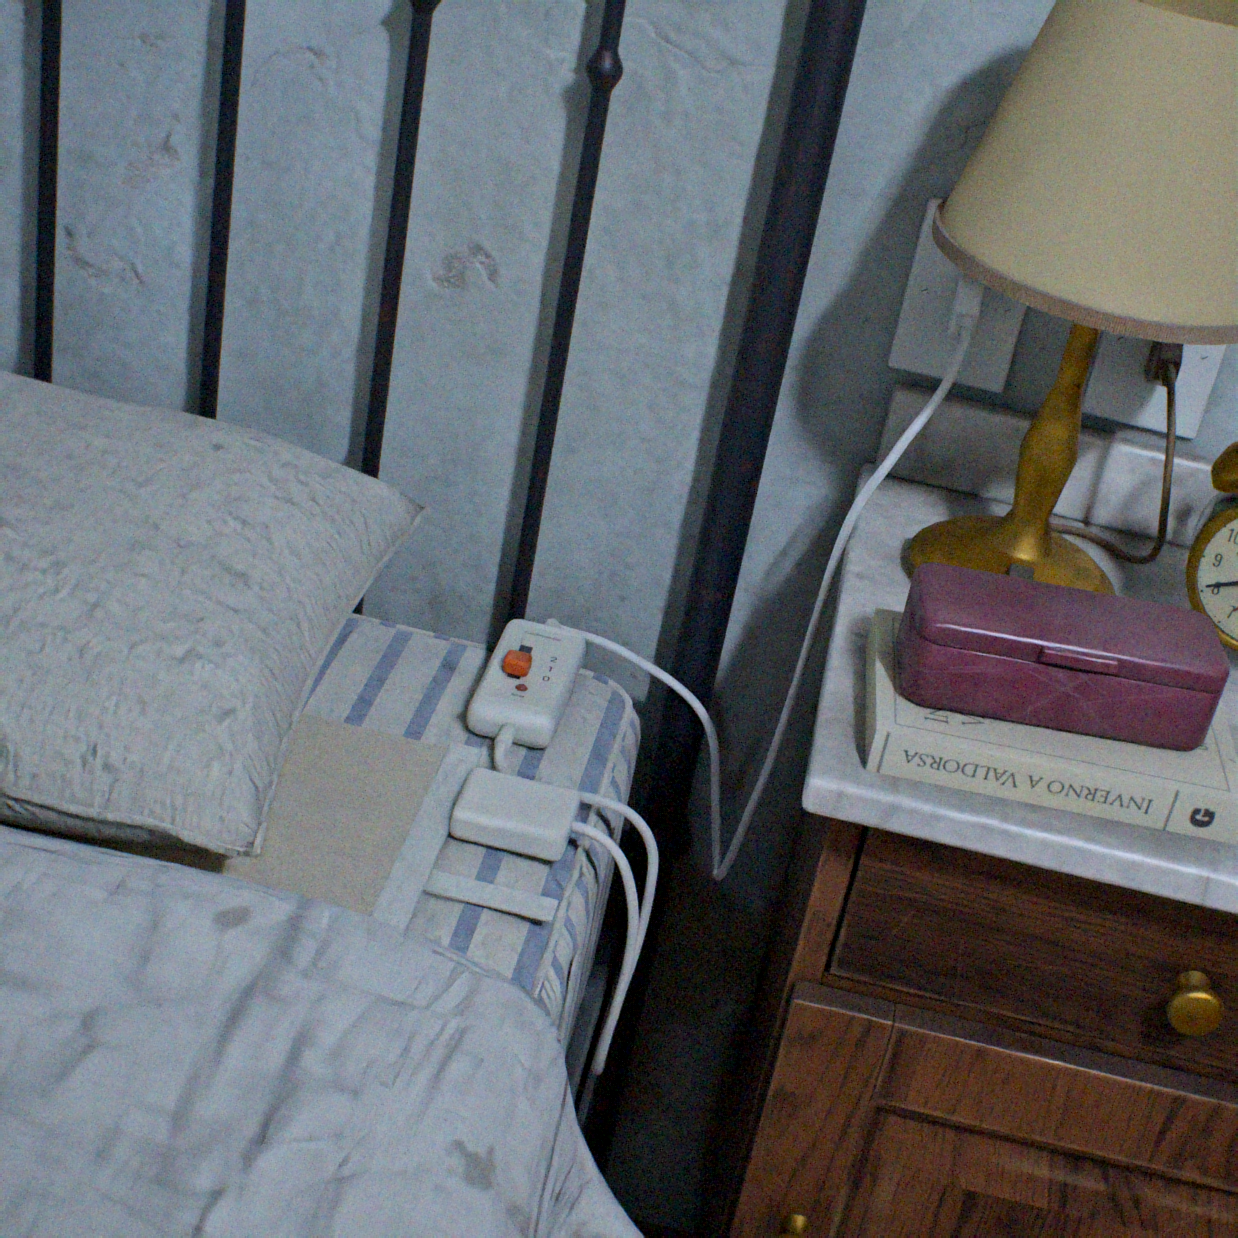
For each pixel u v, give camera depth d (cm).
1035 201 103.0
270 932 95.1
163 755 98.7
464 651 131.5
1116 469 128.9
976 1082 109.6
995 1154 112.7
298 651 111.0
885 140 122.8
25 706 98.3
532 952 108.5
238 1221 85.4
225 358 134.7
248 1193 86.5
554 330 127.2
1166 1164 110.9
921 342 127.9
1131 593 123.9
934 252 125.0
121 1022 91.5
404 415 135.2
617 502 136.5
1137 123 100.2
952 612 100.8
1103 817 101.8
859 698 106.8
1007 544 118.0
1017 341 127.9
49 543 105.2
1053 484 116.0
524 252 128.8
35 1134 87.5
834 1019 108.5
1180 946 105.7
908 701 102.7
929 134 122.3
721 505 130.5
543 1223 96.6
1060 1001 108.3
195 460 116.3
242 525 113.4
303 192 128.5
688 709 138.2
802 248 122.0
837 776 100.1
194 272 132.0
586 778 123.0
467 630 142.7
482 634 142.7
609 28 117.5
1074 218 102.0
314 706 122.2
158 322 134.0
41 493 108.7
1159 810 101.4
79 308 134.2
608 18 117.3
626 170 125.5
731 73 121.9
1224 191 101.6
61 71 126.5
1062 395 114.0
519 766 121.3
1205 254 102.4
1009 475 130.0
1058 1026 109.1
